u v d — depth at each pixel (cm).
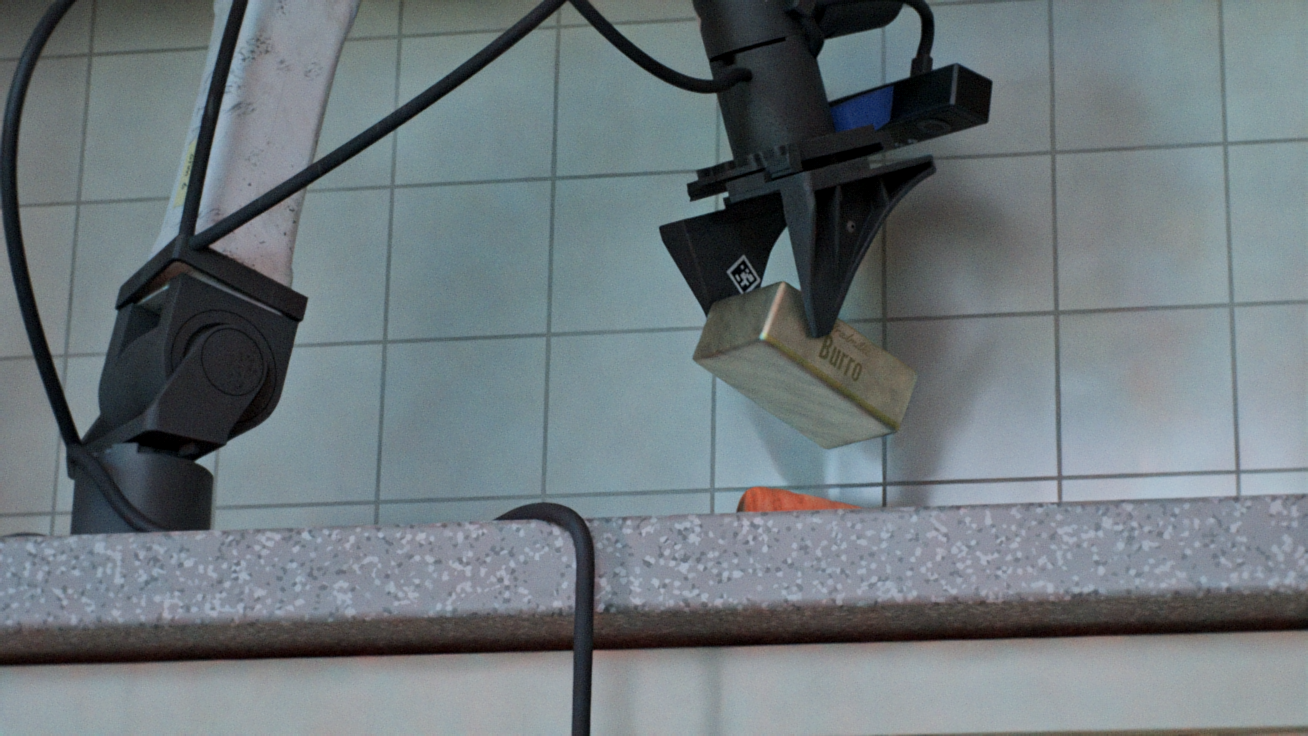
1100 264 200.1
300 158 163.5
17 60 217.5
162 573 137.7
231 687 139.7
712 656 136.5
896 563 132.4
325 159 155.8
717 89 178.4
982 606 131.9
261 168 162.1
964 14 206.9
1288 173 199.8
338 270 208.6
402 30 213.3
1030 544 131.7
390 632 137.3
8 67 217.4
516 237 207.3
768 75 182.9
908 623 134.5
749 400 201.1
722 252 186.6
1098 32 204.9
